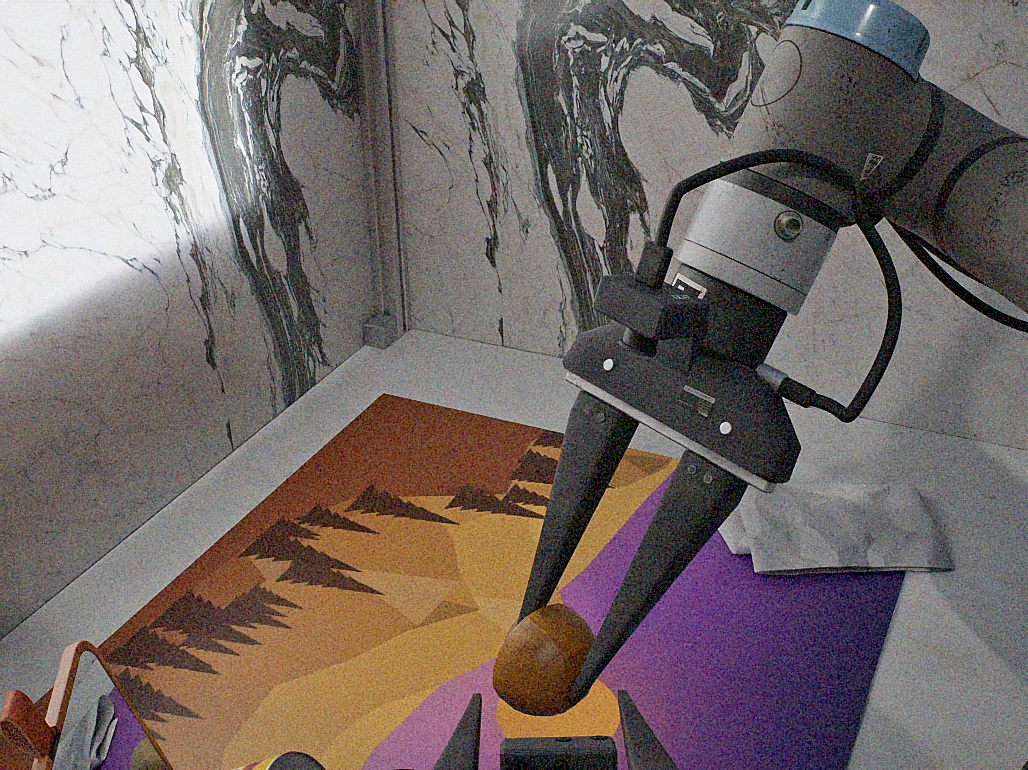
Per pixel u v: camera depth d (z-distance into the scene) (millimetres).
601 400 607
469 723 549
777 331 571
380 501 1124
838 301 1198
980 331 1151
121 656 947
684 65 1159
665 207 520
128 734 674
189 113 1056
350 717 886
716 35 1133
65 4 908
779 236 546
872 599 989
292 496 1134
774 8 1100
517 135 1267
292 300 1254
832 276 1189
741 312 554
